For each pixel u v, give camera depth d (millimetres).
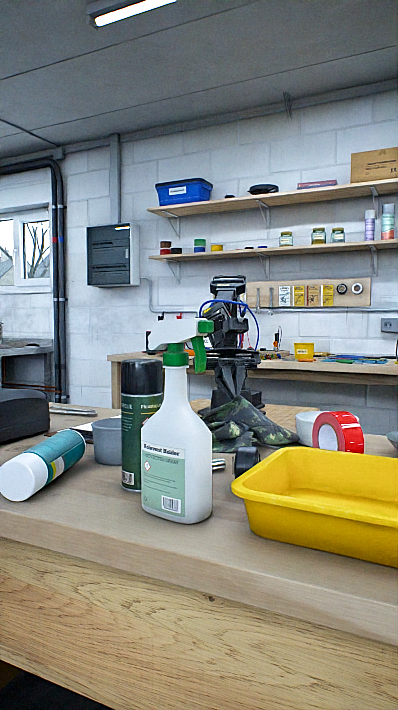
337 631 500
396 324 2658
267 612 533
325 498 704
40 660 693
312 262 2896
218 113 3098
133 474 735
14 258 4055
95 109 3043
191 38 2276
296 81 2682
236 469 730
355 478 720
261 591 502
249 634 544
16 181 3912
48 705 888
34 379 3944
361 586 476
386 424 2762
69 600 662
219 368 1057
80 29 2208
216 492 736
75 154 3636
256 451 742
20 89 2782
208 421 1059
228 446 973
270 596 498
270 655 534
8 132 3417
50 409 1422
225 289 1350
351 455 727
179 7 2051
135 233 3372
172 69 2557
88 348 3682
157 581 596
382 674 482
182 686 588
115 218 3455
